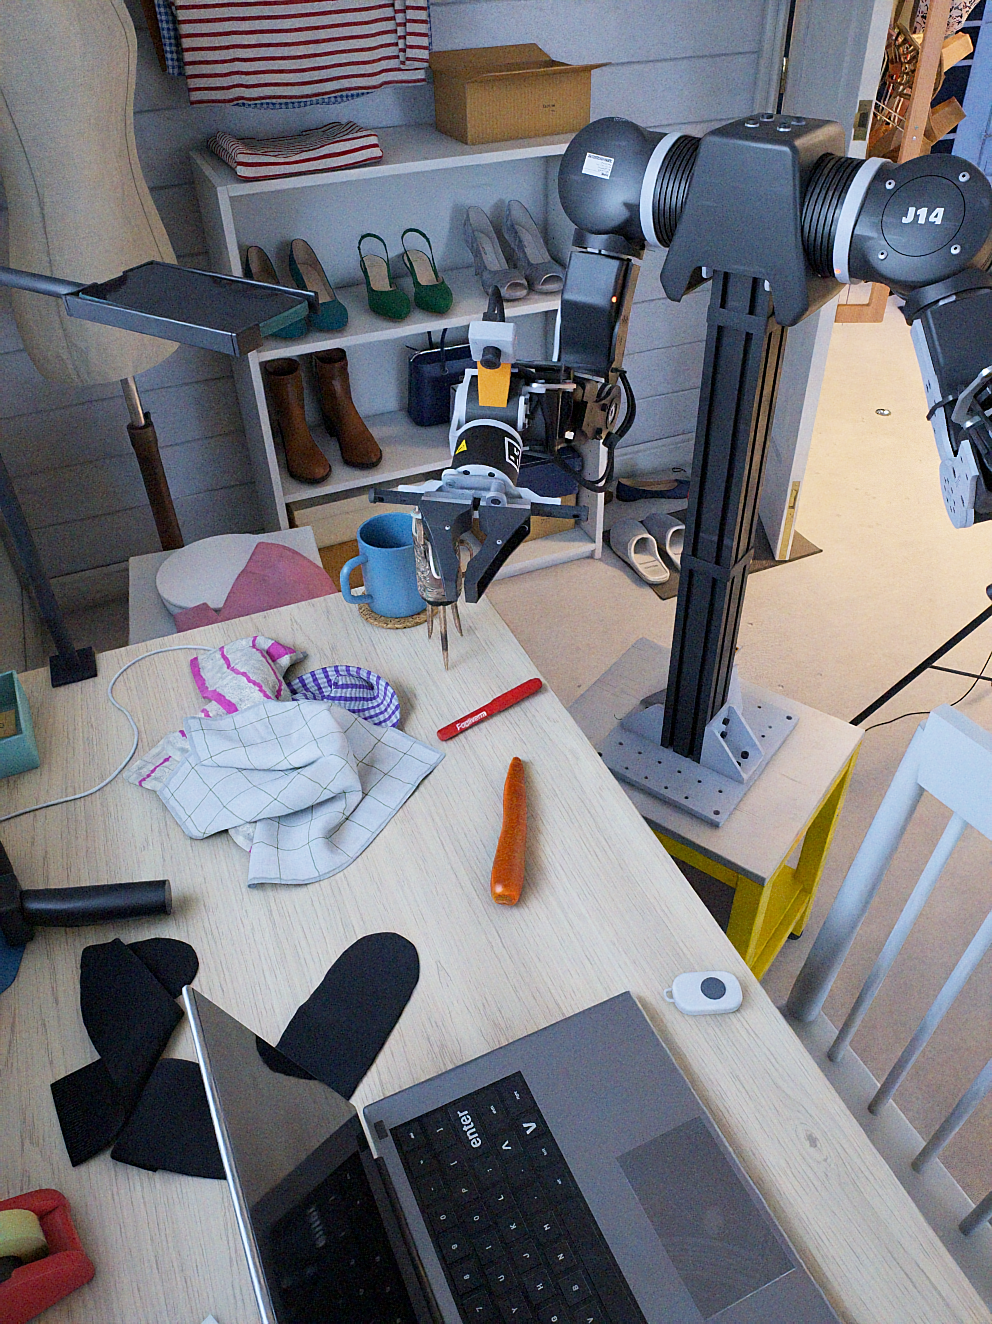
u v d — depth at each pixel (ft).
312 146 5.962
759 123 2.763
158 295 2.097
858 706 6.794
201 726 2.989
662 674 4.740
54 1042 2.373
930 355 2.627
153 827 2.909
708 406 3.266
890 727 6.622
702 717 4.060
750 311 3.020
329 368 7.119
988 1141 4.460
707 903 4.567
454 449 2.712
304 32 5.629
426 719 3.248
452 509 2.524
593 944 2.558
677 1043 2.336
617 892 2.685
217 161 6.002
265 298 2.077
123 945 2.535
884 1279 1.924
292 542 5.212
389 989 2.461
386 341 7.508
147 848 2.846
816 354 7.021
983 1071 2.674
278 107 5.905
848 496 9.014
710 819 3.991
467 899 2.680
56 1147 2.172
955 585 7.883
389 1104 2.186
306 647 3.564
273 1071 1.814
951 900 5.513
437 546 2.461
